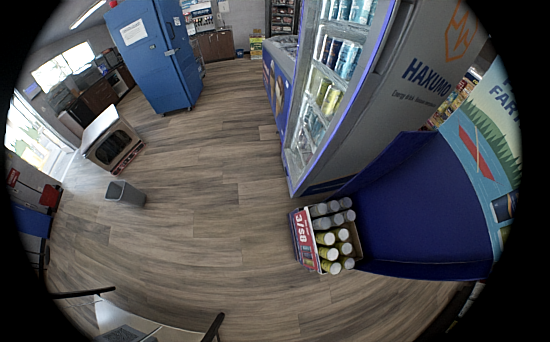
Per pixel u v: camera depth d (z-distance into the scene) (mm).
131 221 837
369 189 432
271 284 661
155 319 370
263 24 2682
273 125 1496
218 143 1351
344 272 666
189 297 558
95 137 733
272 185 1093
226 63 2915
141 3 410
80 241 541
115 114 908
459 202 101
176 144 1355
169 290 562
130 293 448
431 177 185
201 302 548
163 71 1080
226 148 1313
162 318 394
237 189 1073
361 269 315
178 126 1529
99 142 764
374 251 360
